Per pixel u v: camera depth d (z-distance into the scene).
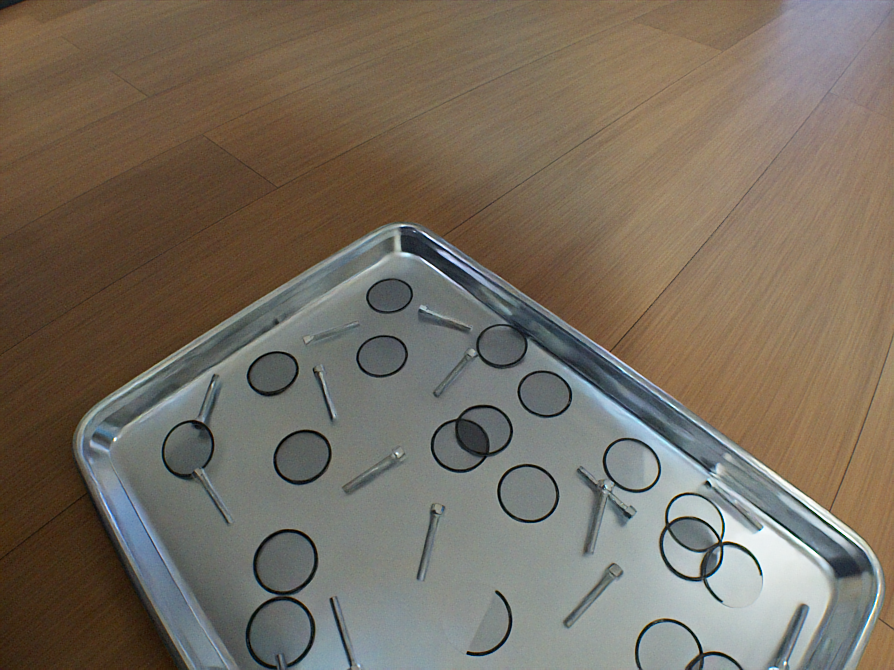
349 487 0.315
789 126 0.630
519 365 0.381
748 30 0.882
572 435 0.343
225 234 0.486
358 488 0.320
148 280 0.447
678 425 0.329
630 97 0.667
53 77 0.795
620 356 0.386
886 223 0.497
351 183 0.536
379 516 0.309
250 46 0.814
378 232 0.444
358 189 0.528
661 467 0.326
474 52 0.766
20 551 0.287
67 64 0.832
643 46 0.796
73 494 0.314
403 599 0.277
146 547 0.285
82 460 0.304
